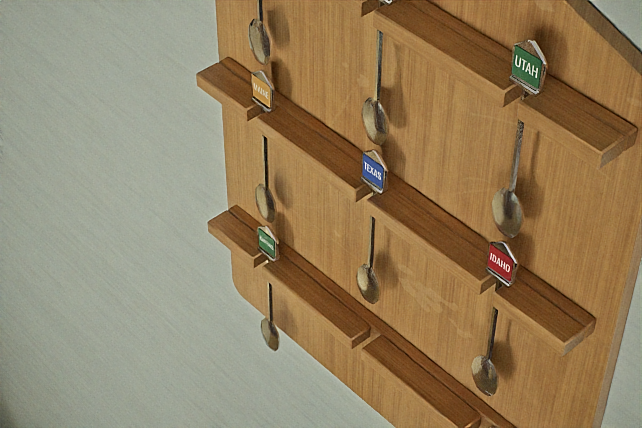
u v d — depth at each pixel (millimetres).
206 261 987
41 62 1045
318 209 806
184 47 859
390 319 803
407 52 665
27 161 1170
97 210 1101
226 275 972
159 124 939
